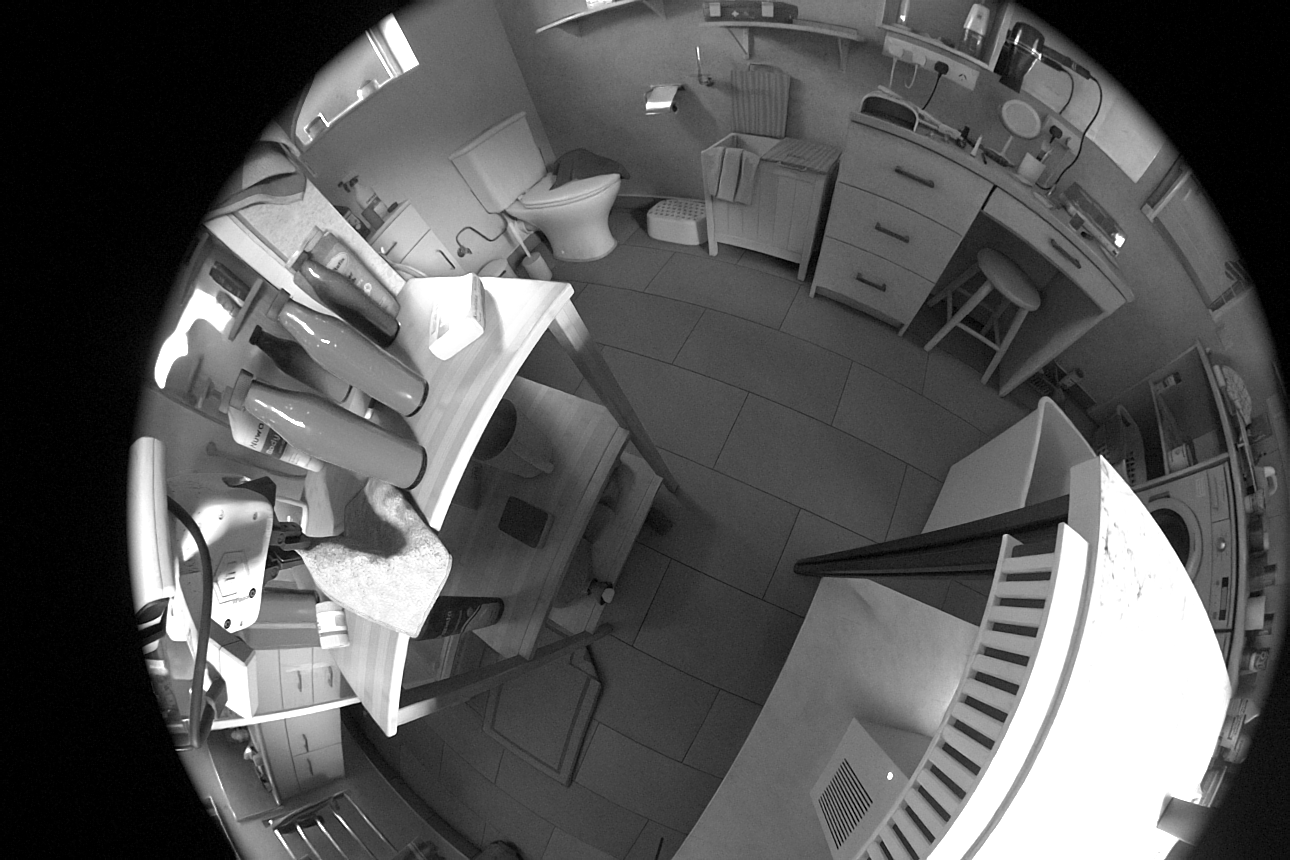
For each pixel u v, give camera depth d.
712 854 0.622
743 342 1.136
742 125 0.724
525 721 0.925
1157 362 0.440
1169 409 0.491
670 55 0.436
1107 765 0.057
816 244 1.114
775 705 0.705
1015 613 0.106
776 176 0.752
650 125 0.810
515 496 0.567
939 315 1.136
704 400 1.099
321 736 0.497
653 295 1.205
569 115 0.746
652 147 0.937
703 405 1.096
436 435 0.244
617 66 0.485
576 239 1.146
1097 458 0.093
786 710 0.701
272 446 0.158
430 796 0.850
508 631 0.523
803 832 0.624
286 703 0.359
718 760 0.887
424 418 0.249
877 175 0.543
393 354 0.277
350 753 0.717
